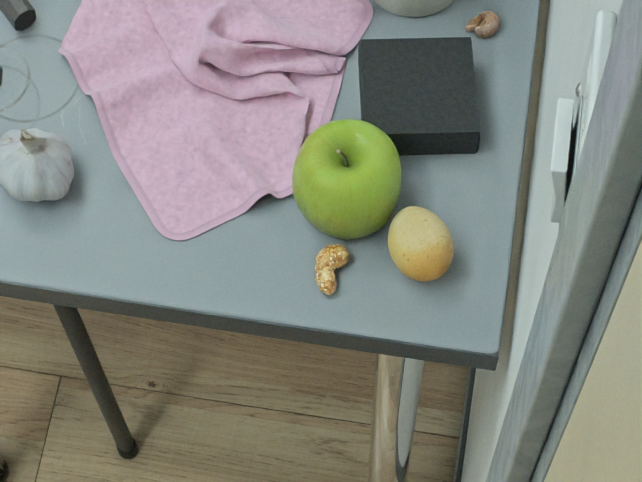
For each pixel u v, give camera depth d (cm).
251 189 105.4
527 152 120.5
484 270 104.1
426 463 174.2
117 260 104.6
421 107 106.3
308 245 105.1
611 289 47.9
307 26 112.6
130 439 171.3
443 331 102.1
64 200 106.8
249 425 176.4
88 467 174.1
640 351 39.1
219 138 107.4
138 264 104.5
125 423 168.4
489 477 82.6
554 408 60.0
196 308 103.0
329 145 101.4
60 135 109.2
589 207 46.6
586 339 53.5
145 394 178.1
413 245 100.4
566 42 89.0
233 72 108.7
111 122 108.5
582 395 52.0
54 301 105.3
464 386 178.4
